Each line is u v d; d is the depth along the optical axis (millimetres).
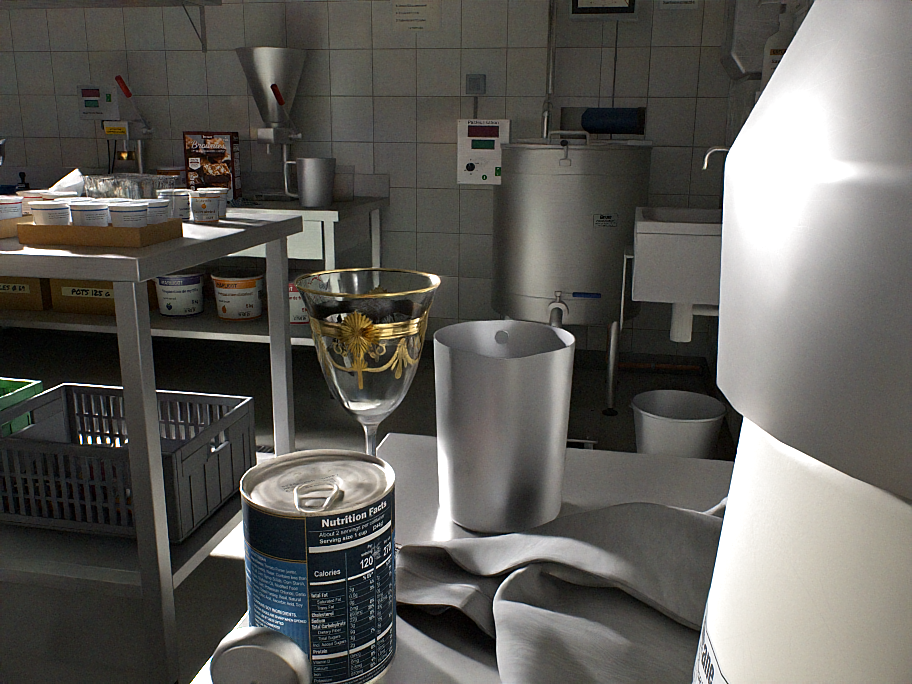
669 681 458
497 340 706
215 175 3294
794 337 176
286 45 3694
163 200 1533
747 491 220
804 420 176
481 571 548
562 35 3455
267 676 424
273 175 3812
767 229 183
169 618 1533
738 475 230
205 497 1732
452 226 3744
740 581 218
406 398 3336
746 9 2241
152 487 1449
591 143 2993
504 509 630
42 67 3951
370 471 486
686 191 3508
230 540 2180
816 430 173
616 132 3183
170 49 3804
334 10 3615
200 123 3863
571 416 3001
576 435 2815
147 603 1510
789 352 178
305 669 426
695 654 487
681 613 502
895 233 149
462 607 510
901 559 168
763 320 187
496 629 492
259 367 3742
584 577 529
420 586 537
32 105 4009
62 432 2010
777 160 178
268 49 3360
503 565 547
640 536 574
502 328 705
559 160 2865
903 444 155
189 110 3858
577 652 468
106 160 4003
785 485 199
